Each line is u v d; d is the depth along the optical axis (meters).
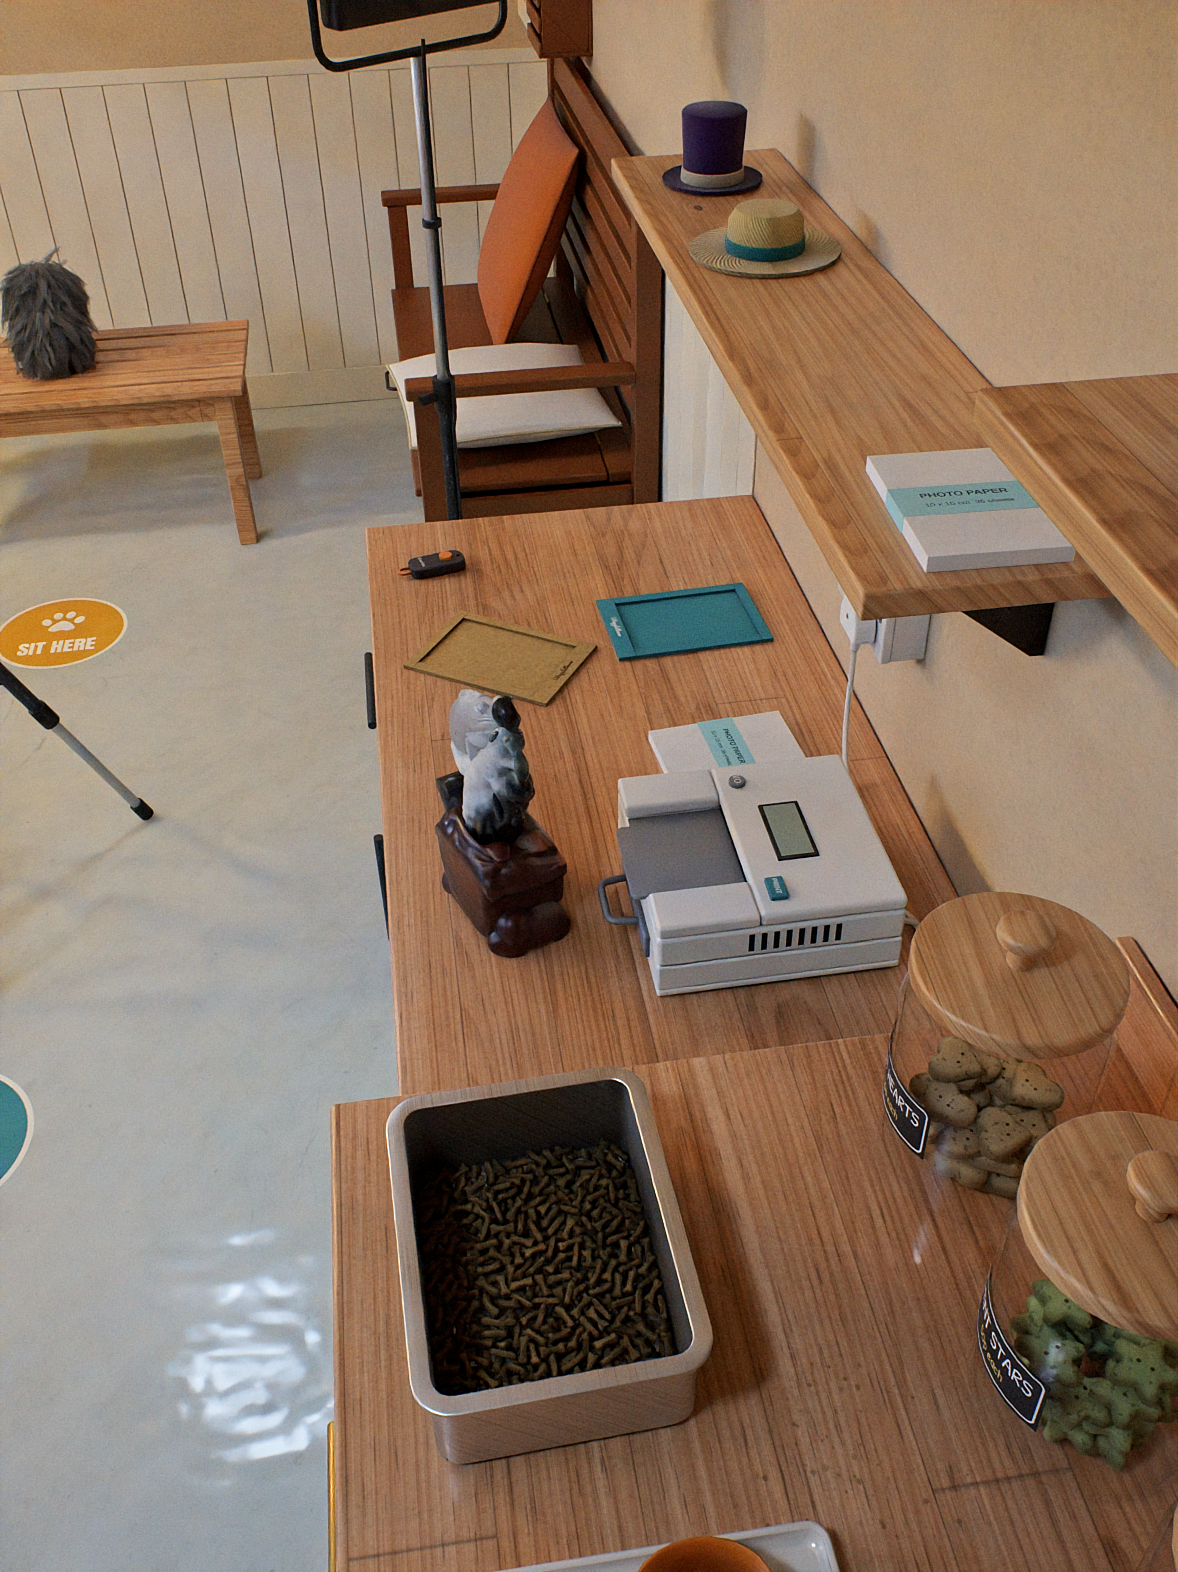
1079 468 0.657
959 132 1.181
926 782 1.430
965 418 1.119
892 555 0.956
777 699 1.622
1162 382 0.730
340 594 3.282
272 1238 1.964
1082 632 1.059
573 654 1.690
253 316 3.920
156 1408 1.777
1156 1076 0.984
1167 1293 0.686
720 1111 0.998
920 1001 0.850
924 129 1.254
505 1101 0.922
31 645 3.137
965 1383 0.840
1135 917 1.024
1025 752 1.184
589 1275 0.887
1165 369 0.906
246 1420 1.763
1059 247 1.030
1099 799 1.060
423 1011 1.263
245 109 3.600
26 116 3.536
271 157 3.678
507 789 1.227
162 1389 1.796
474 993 1.279
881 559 0.952
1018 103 1.069
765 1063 1.031
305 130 3.651
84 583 3.341
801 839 1.295
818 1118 0.992
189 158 3.651
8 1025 2.275
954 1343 0.860
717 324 1.279
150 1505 1.684
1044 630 1.112
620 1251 0.902
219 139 3.634
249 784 2.743
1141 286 0.924
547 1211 0.925
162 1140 2.095
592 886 1.386
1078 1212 0.721
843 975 1.288
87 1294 1.901
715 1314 0.878
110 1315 1.877
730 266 1.385
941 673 1.356
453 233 3.863
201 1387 1.797
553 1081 0.926
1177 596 0.570
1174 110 0.864
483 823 1.275
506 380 2.514
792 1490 0.794
